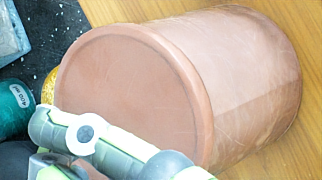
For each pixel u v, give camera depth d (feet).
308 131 1.460
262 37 1.364
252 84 1.267
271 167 1.535
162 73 1.149
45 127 0.835
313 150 1.463
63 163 0.861
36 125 0.841
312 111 1.444
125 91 1.208
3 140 2.098
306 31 1.413
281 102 1.361
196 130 1.126
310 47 1.415
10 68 2.181
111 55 1.209
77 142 0.809
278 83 1.347
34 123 0.843
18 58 2.148
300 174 1.494
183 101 1.135
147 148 0.779
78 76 1.270
